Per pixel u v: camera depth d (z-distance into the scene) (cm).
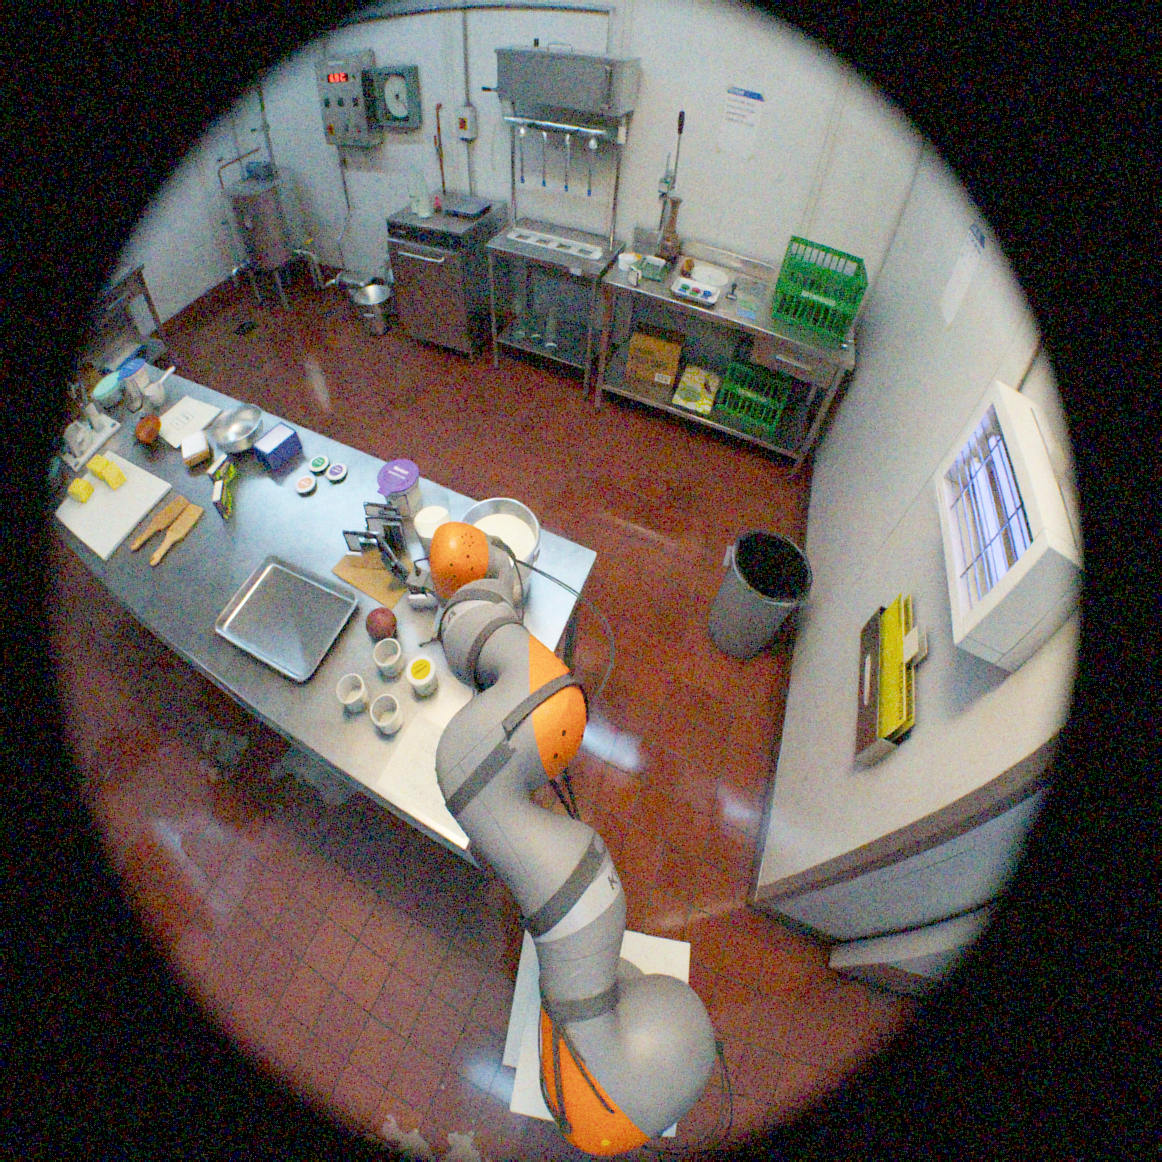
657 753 196.3
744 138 231.1
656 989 56.7
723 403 298.4
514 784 58.2
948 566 85.5
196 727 189.9
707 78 218.8
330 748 106.2
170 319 364.3
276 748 188.4
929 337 152.9
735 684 215.1
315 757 168.4
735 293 258.0
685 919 162.7
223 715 194.0
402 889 163.8
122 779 173.4
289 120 324.9
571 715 60.6
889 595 135.6
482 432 304.1
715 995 149.2
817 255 240.6
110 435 163.9
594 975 52.1
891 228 225.6
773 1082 132.9
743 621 201.1
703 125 235.5
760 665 220.9
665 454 300.6
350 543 129.8
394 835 173.8
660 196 237.4
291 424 168.7
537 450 297.0
